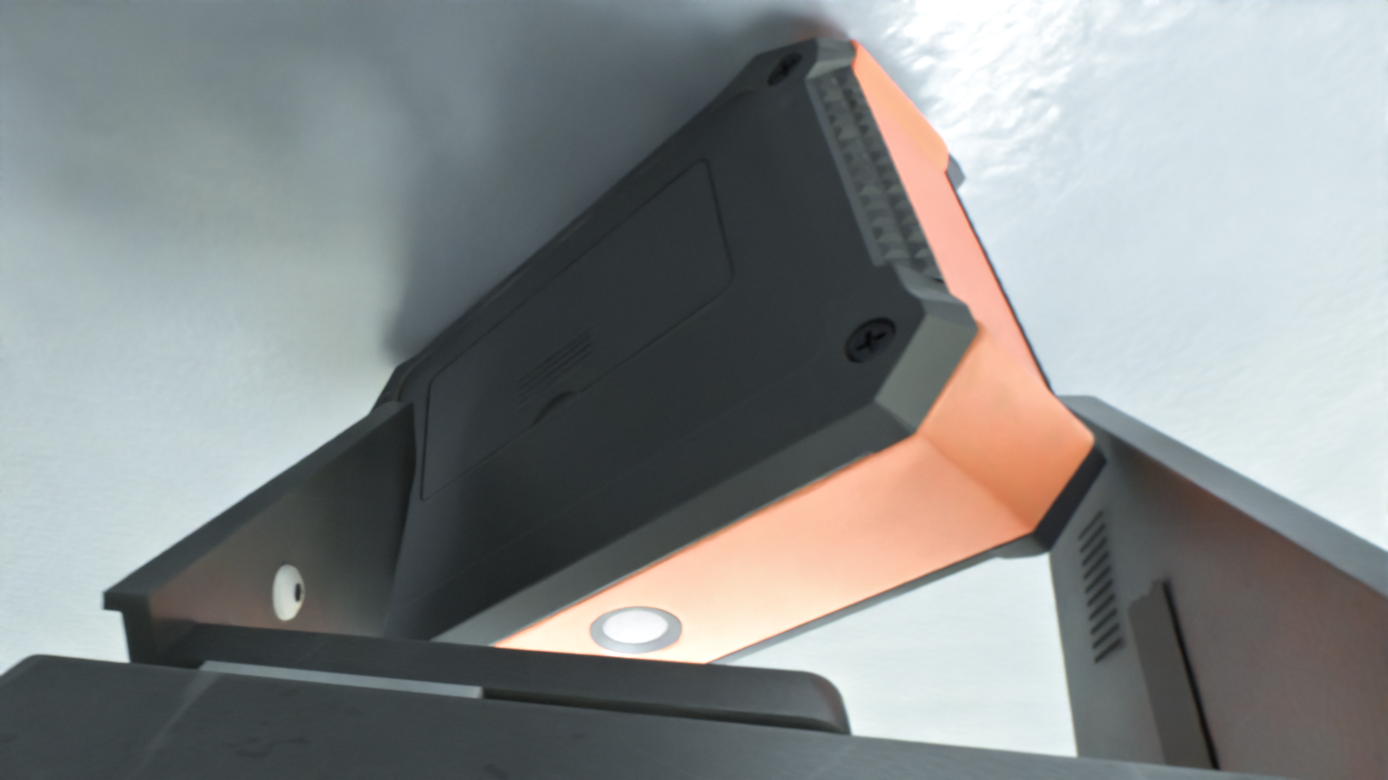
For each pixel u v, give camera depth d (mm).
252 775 55
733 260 117
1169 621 85
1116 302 157
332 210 163
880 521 100
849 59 120
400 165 154
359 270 172
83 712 64
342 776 54
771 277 110
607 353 130
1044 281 156
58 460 225
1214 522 79
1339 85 127
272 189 161
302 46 141
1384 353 159
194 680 67
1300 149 135
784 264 109
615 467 118
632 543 110
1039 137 138
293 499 105
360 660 76
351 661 76
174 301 183
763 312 108
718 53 134
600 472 120
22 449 224
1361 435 173
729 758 52
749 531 103
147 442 216
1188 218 145
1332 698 64
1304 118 131
